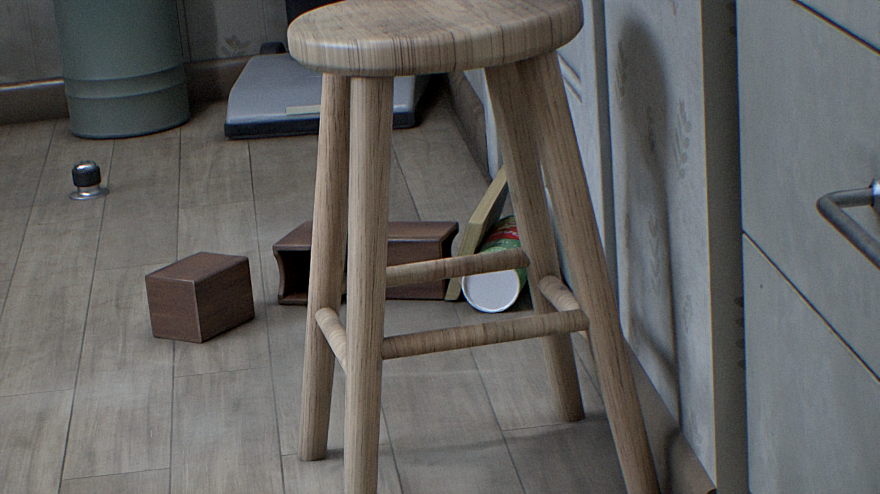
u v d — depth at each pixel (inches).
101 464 83.43
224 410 87.63
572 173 69.62
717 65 62.60
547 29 67.63
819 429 57.17
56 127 143.05
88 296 105.13
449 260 78.33
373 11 72.35
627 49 74.57
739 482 67.68
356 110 68.62
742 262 64.92
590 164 86.09
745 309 64.46
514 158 76.15
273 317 98.63
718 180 63.92
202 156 130.43
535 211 77.25
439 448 81.05
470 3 71.79
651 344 76.54
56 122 144.56
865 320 51.50
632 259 78.47
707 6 61.94
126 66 135.78
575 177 69.68
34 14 143.43
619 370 71.35
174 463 82.66
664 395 75.10
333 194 75.76
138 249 112.20
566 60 92.74
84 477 82.33
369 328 70.04
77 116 138.63
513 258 78.40
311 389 79.78
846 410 54.19
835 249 53.48
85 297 105.03
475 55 66.75
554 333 71.17
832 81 51.99
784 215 58.31
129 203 121.57
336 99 73.99
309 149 129.03
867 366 52.12
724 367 66.19
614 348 71.15
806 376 57.92
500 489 76.67
